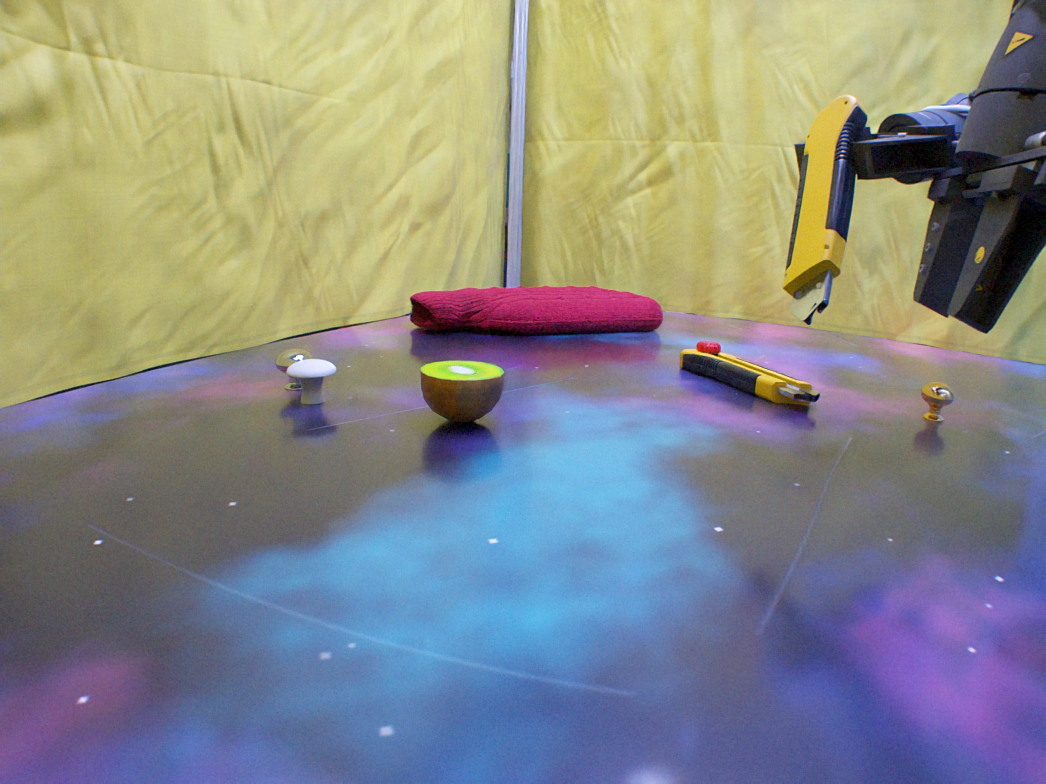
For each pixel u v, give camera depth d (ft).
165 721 0.436
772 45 2.868
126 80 1.457
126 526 0.776
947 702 0.466
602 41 3.289
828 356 2.327
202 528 0.803
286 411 1.379
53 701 0.433
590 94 3.417
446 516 0.900
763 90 2.963
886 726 0.449
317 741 0.450
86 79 1.351
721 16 2.941
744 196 3.192
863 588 0.690
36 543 0.687
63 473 0.928
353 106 2.427
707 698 0.521
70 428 1.169
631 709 0.512
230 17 1.716
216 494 0.918
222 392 1.520
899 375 2.029
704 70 3.088
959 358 2.527
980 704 0.459
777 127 2.987
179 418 1.289
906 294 2.856
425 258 3.104
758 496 0.988
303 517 0.868
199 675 0.506
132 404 1.378
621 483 1.041
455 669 0.566
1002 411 1.566
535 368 1.899
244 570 0.709
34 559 0.649
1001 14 2.307
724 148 3.143
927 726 0.441
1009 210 0.759
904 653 0.550
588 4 3.268
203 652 0.542
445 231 3.186
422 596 0.691
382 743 0.458
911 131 1.137
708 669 0.564
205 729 0.438
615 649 0.603
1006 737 0.421
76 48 1.312
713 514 0.923
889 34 2.551
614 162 3.451
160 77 1.576
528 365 1.939
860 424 1.405
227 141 1.861
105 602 0.590
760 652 0.585
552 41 3.429
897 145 1.131
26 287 1.325
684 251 3.403
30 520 0.747
